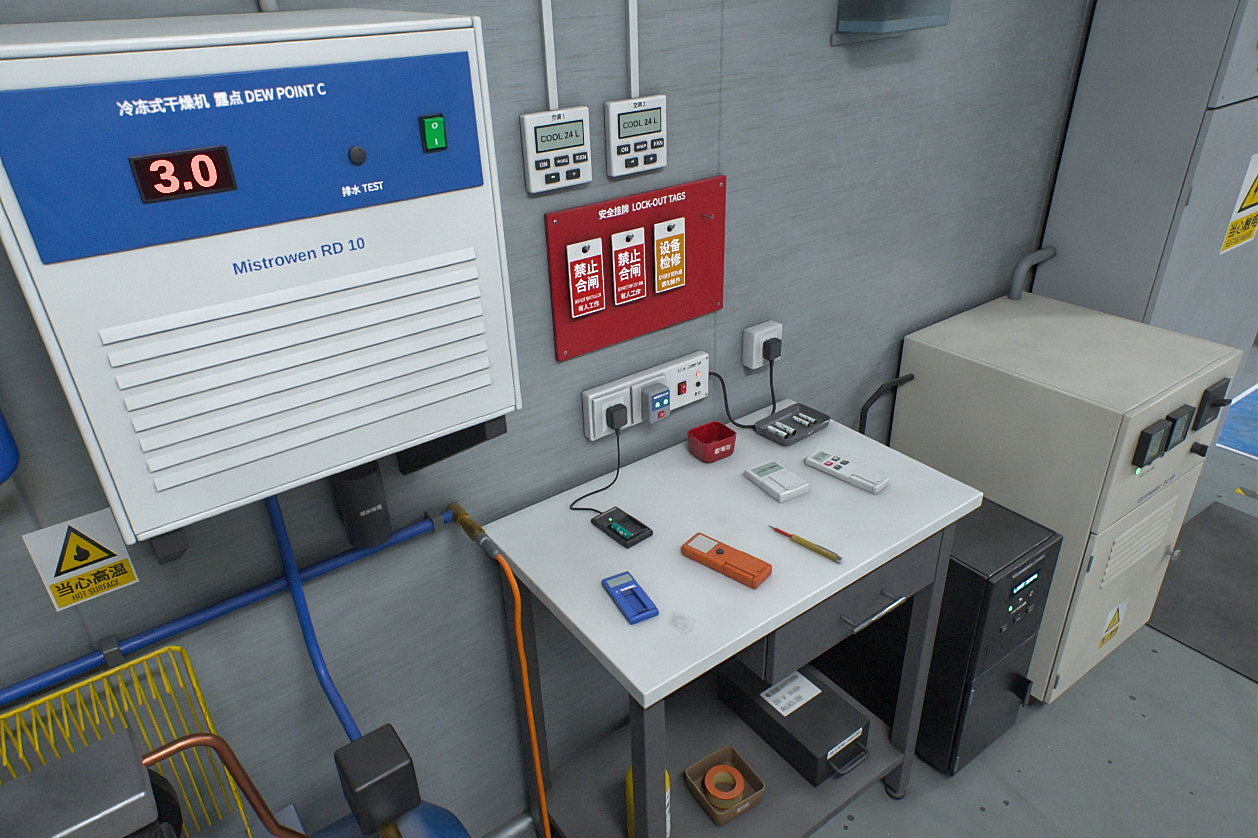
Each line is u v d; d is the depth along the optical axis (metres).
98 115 0.672
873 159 1.824
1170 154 2.026
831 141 1.726
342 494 1.293
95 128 0.674
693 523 1.511
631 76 1.377
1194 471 2.091
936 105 1.881
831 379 2.035
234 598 1.288
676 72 1.438
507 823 1.924
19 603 1.136
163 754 1.034
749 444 1.748
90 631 1.205
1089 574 1.925
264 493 0.873
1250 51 1.925
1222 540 2.761
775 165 1.658
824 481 1.616
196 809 1.420
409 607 1.526
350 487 1.281
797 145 1.673
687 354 1.709
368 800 1.184
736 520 1.514
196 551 1.251
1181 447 1.967
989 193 2.135
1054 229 2.301
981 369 1.961
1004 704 2.004
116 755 1.004
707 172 1.561
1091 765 2.038
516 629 1.378
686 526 1.504
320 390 0.866
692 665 1.210
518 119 1.297
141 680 1.277
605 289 1.506
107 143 0.682
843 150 1.757
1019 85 2.037
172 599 1.257
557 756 1.946
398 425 0.936
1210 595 2.536
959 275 2.196
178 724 1.341
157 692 1.200
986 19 1.872
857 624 1.456
